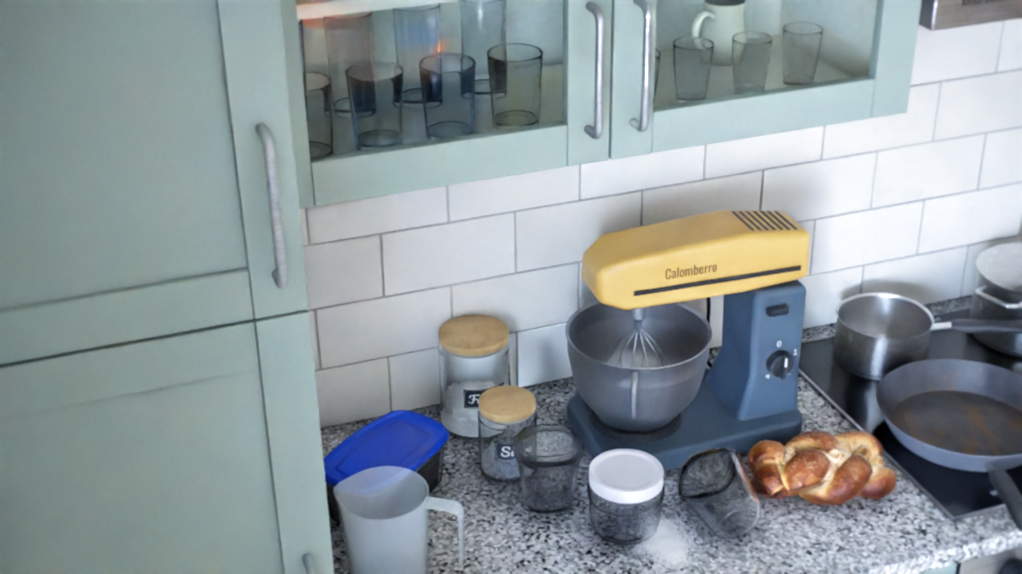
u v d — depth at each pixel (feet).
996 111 7.968
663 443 6.967
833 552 6.416
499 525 6.629
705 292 6.732
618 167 7.275
